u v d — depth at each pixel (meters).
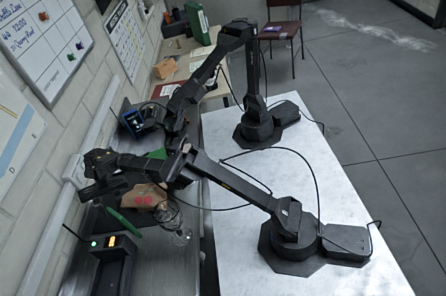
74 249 0.925
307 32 3.644
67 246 0.914
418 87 2.417
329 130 2.330
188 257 0.868
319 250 0.742
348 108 2.455
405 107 2.292
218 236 0.858
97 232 1.022
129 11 1.868
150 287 0.831
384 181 1.875
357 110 2.410
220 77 1.901
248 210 0.895
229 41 0.791
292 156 1.004
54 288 0.825
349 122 2.335
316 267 0.714
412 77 2.527
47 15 0.960
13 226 0.729
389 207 1.742
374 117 2.303
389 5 3.619
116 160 0.730
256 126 1.040
